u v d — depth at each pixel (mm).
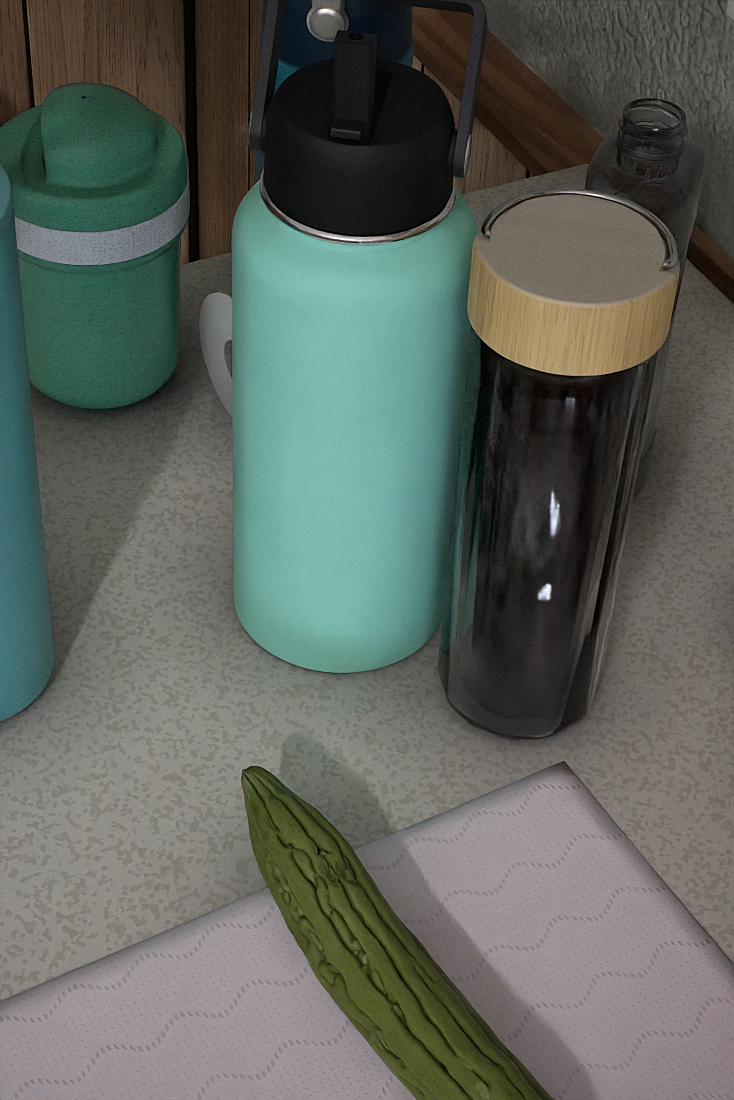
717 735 811
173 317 923
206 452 924
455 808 777
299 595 798
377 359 715
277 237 706
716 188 1049
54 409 941
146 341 912
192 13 1667
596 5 1103
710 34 1015
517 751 800
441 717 811
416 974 678
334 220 689
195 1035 698
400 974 680
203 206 1779
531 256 669
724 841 771
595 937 735
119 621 842
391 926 695
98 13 1624
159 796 775
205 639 837
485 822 772
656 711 819
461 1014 669
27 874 745
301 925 700
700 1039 705
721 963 729
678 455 937
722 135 1031
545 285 657
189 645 834
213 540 881
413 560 794
